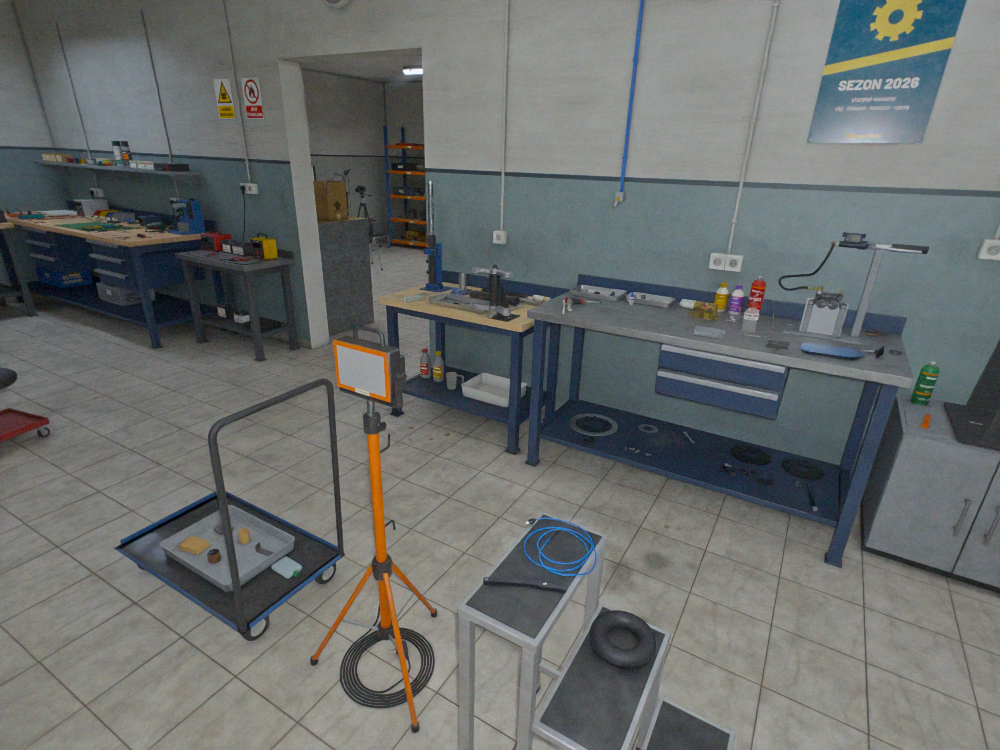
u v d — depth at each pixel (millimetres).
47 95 5621
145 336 4962
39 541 2406
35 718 1680
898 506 2301
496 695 1774
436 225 3675
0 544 2385
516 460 3127
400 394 1426
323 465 3025
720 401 2421
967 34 2133
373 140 9658
